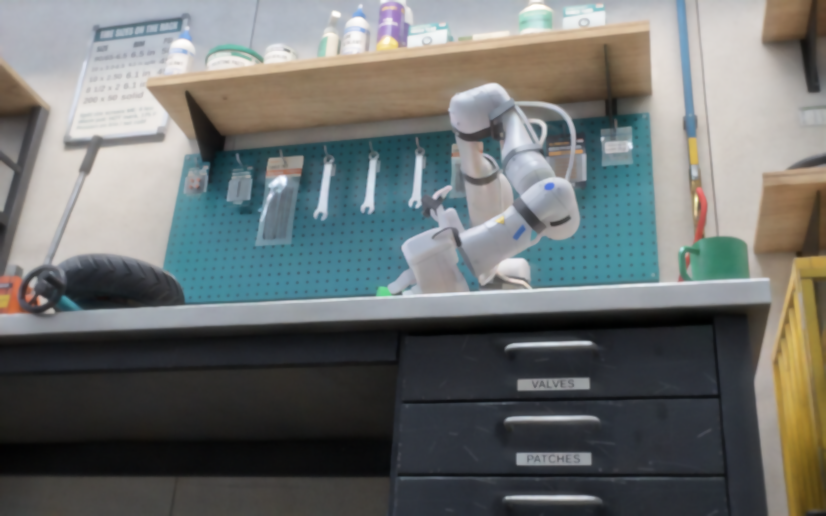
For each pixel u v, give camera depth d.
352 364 1.420
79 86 2.741
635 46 2.110
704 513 1.187
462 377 1.348
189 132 2.537
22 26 2.944
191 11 2.787
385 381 1.639
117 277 1.661
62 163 2.645
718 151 2.158
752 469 1.195
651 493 1.214
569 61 2.171
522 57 2.168
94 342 1.539
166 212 2.477
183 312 1.476
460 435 1.311
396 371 1.588
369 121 2.439
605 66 2.180
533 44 2.125
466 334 1.376
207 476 2.059
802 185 1.767
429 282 1.504
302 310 1.424
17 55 2.890
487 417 1.313
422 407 1.343
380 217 2.281
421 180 2.299
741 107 2.193
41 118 2.702
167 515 2.097
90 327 1.507
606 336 1.322
